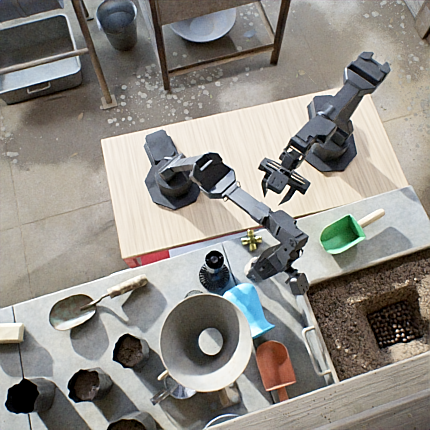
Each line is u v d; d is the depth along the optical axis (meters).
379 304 1.287
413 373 0.836
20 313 1.367
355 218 1.468
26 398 1.274
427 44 2.691
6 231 2.294
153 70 2.634
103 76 2.433
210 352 1.325
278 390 1.254
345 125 1.481
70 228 2.299
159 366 1.312
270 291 1.387
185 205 1.580
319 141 1.188
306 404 0.818
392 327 1.278
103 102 2.550
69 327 1.320
